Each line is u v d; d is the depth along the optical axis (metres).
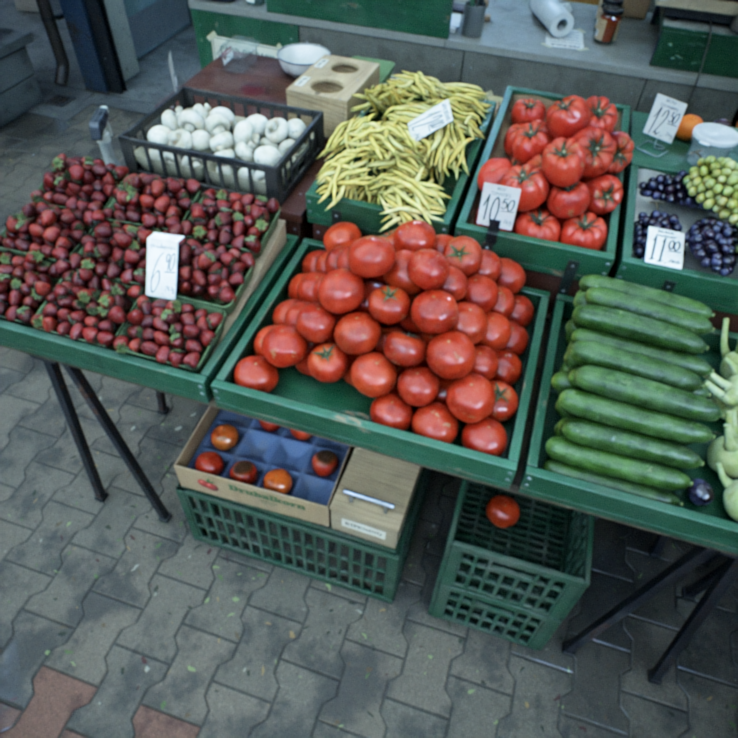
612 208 1.288
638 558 1.770
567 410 0.987
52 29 3.403
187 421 2.050
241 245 1.256
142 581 1.676
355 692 1.506
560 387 1.065
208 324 1.169
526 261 1.286
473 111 1.556
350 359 1.151
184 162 1.431
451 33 2.136
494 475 1.042
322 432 1.115
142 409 2.078
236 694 1.494
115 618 1.607
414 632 1.609
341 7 2.127
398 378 1.093
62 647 1.554
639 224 1.318
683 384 0.985
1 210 2.838
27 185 2.986
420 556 1.753
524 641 1.577
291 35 2.254
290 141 1.485
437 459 1.061
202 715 1.461
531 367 1.162
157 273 1.200
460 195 1.347
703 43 1.910
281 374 1.200
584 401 0.974
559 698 1.513
